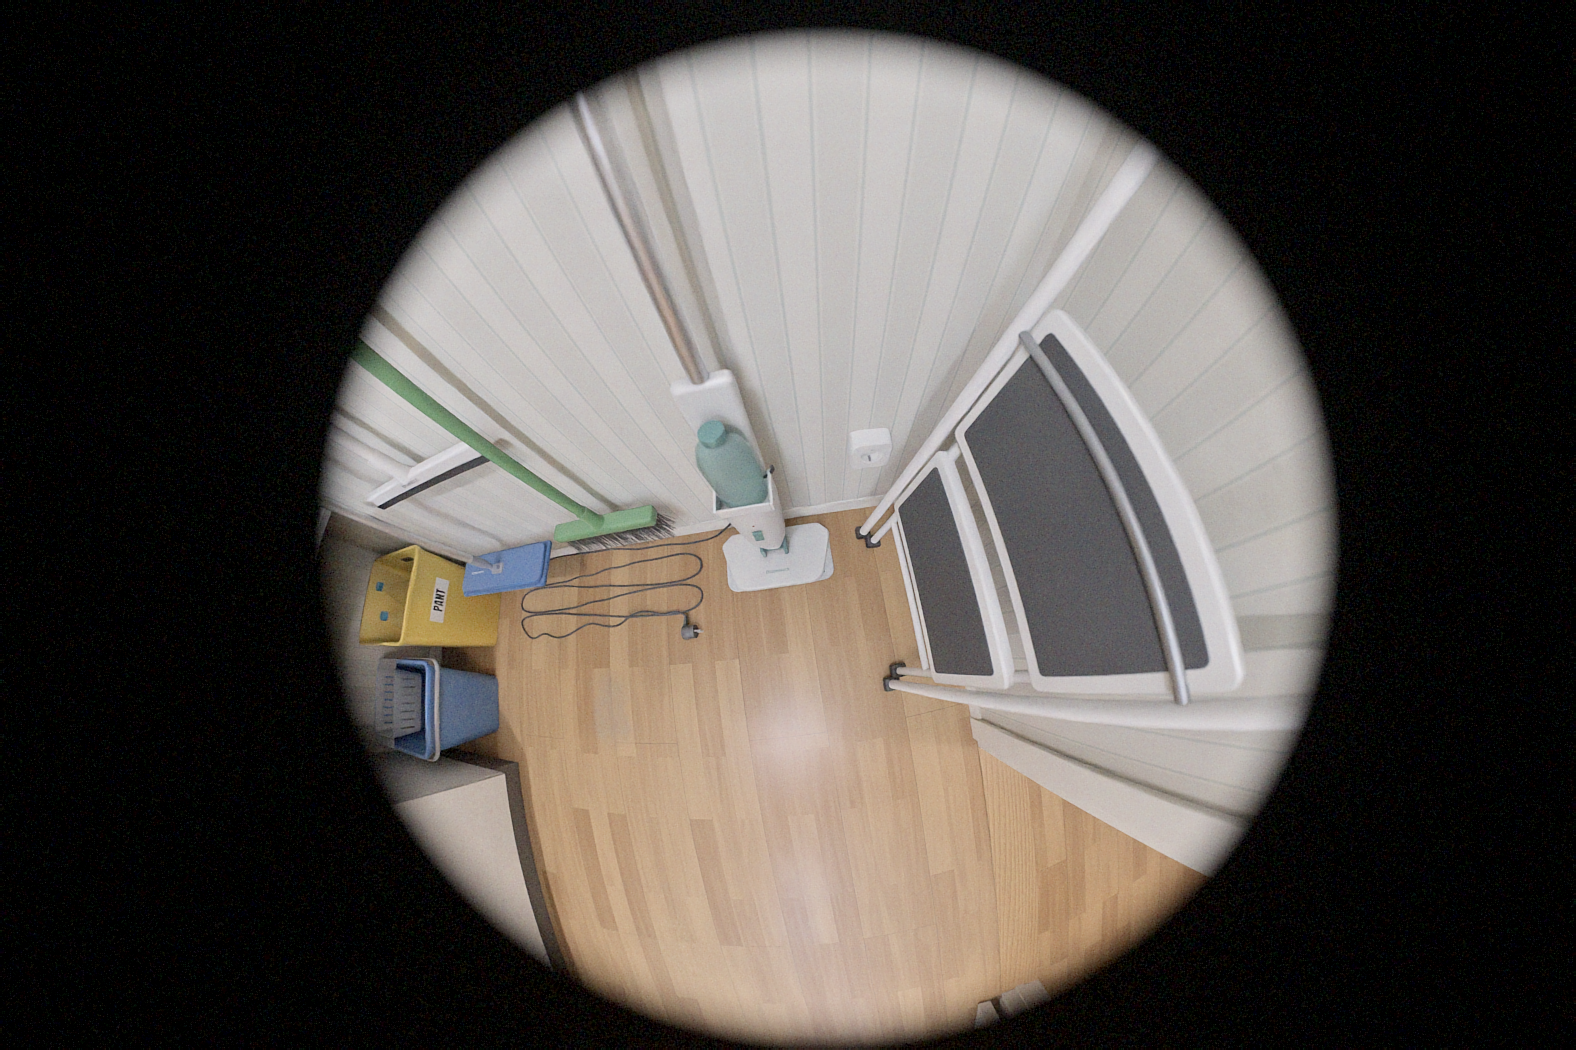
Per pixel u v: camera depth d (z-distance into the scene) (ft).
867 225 0.753
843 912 1.650
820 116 0.437
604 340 0.950
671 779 2.060
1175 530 0.520
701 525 2.681
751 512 1.611
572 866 1.658
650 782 2.039
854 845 1.885
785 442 1.833
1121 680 0.651
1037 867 1.690
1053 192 0.591
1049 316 0.765
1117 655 0.666
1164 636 0.527
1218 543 0.510
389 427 0.784
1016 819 1.874
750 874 1.781
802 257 0.840
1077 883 1.566
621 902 1.576
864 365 1.355
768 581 2.529
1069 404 0.755
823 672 2.389
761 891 1.723
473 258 0.472
